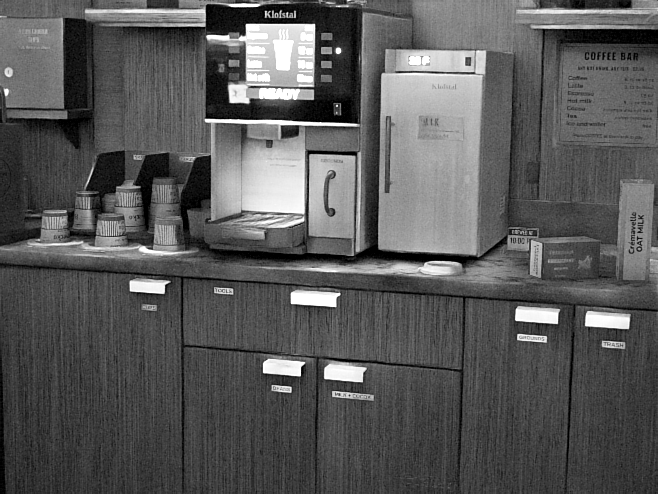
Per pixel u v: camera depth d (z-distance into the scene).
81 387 2.817
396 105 2.673
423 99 2.653
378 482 2.629
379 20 2.747
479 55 2.638
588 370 2.458
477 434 2.547
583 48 2.984
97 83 3.428
